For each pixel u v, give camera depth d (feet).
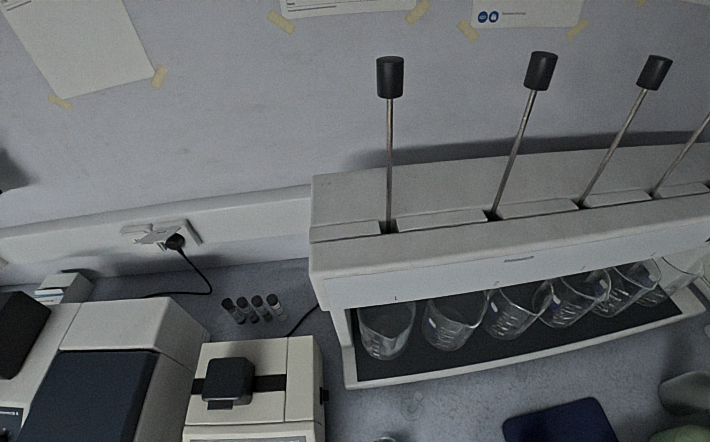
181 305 2.373
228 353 1.658
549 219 1.074
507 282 1.159
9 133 1.479
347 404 1.766
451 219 1.114
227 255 2.567
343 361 1.857
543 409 1.619
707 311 1.890
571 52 1.509
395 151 1.942
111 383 1.309
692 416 1.418
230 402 1.326
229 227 2.085
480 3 1.311
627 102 1.767
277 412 1.412
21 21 1.088
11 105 1.364
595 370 1.737
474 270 1.055
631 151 1.389
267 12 1.275
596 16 1.359
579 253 1.063
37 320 1.503
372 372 1.783
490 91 1.674
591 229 1.019
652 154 1.361
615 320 1.841
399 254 1.011
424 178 1.312
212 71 1.442
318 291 1.054
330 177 1.367
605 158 0.964
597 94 1.716
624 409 1.535
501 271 1.085
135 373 1.349
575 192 1.177
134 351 1.442
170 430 1.451
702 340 1.740
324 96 1.621
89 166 1.744
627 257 1.149
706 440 1.100
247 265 2.655
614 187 1.184
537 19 1.371
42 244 2.007
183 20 1.244
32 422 1.147
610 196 1.143
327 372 1.925
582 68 1.582
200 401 1.457
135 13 1.183
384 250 1.029
